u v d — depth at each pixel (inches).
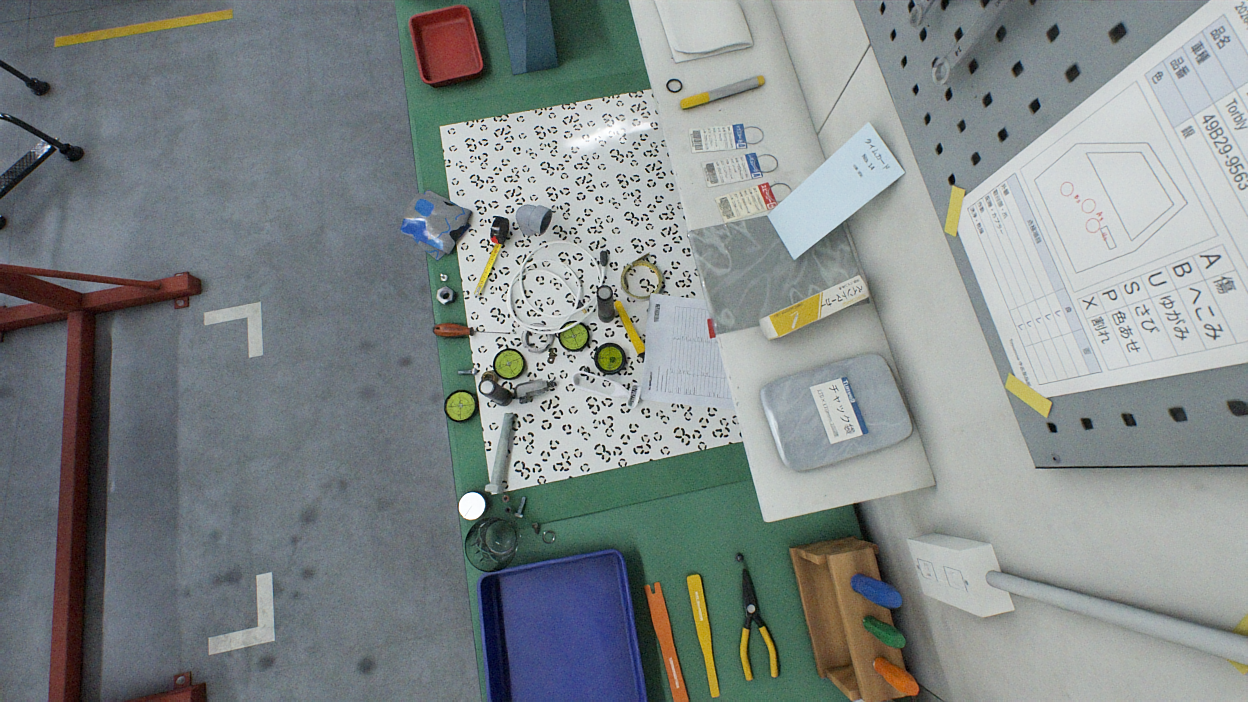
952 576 25.53
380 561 67.04
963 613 27.89
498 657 34.16
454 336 38.97
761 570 35.69
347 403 71.99
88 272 76.70
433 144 43.69
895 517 33.00
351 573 66.69
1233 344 13.06
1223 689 15.70
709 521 36.46
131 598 65.98
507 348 38.85
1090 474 18.70
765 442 28.49
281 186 80.12
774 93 33.93
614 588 35.30
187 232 78.25
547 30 41.70
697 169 32.57
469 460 37.40
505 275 40.77
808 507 27.67
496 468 36.33
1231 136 12.29
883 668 28.78
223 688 63.53
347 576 66.61
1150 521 16.88
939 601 29.94
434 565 66.92
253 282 76.31
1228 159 12.43
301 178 80.45
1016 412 20.49
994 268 20.09
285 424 71.29
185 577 66.58
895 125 25.48
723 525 36.40
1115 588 18.61
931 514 29.01
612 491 36.88
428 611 65.61
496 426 37.93
